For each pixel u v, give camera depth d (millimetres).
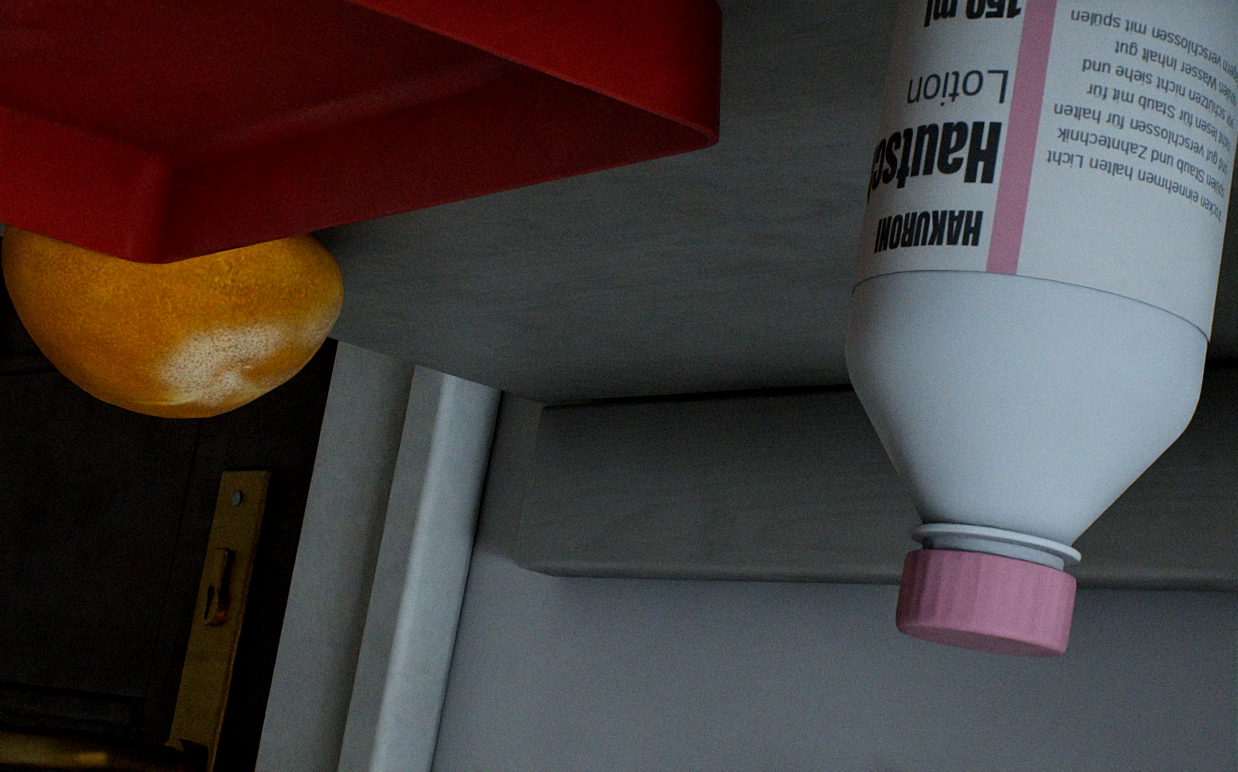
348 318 908
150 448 1291
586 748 965
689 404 931
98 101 678
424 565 1036
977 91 416
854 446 858
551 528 977
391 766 1024
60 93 677
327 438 1127
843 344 811
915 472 423
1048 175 409
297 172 658
